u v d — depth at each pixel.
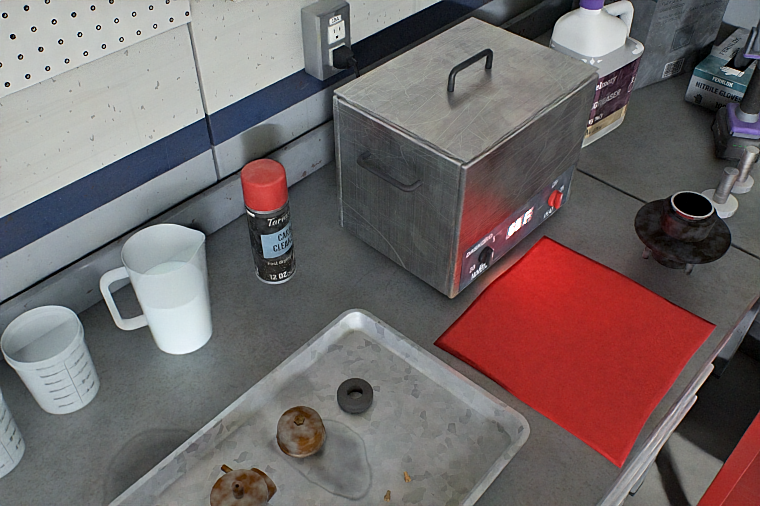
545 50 1.124
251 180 1.003
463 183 0.940
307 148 1.292
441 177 0.964
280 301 1.108
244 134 1.197
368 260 1.174
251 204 1.026
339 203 1.178
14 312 0.996
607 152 1.394
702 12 1.507
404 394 0.982
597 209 1.271
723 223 1.151
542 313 1.092
